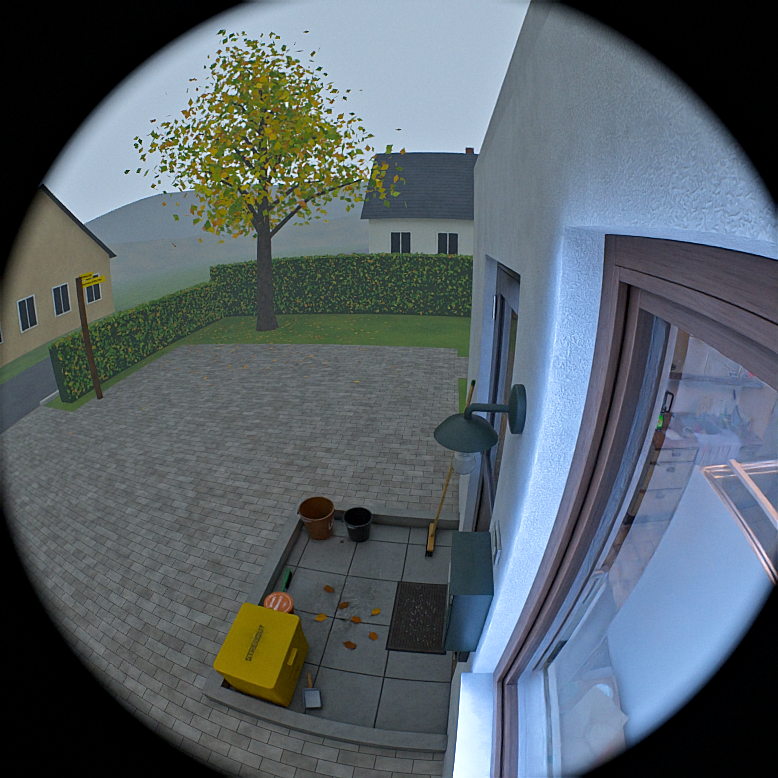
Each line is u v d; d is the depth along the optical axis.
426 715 1.504
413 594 2.368
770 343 0.160
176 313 8.573
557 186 0.491
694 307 0.266
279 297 10.652
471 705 0.885
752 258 0.169
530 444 0.702
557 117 0.428
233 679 1.386
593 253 0.495
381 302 10.405
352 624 2.126
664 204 0.206
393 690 1.669
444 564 2.636
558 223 0.509
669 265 0.305
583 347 0.556
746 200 0.111
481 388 2.055
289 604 2.052
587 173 0.358
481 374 2.023
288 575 2.419
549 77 0.415
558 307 0.538
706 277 0.239
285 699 1.472
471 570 0.990
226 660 1.444
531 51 0.472
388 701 1.596
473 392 2.407
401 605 2.278
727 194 0.127
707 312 0.244
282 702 1.453
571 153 0.401
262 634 1.651
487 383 2.039
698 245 0.244
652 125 0.188
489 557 1.032
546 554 0.713
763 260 0.155
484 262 1.819
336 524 3.040
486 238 1.696
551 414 0.609
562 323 0.546
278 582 2.413
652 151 0.202
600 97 0.266
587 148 0.342
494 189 1.305
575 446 0.623
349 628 2.094
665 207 0.206
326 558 2.677
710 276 0.233
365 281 10.154
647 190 0.228
